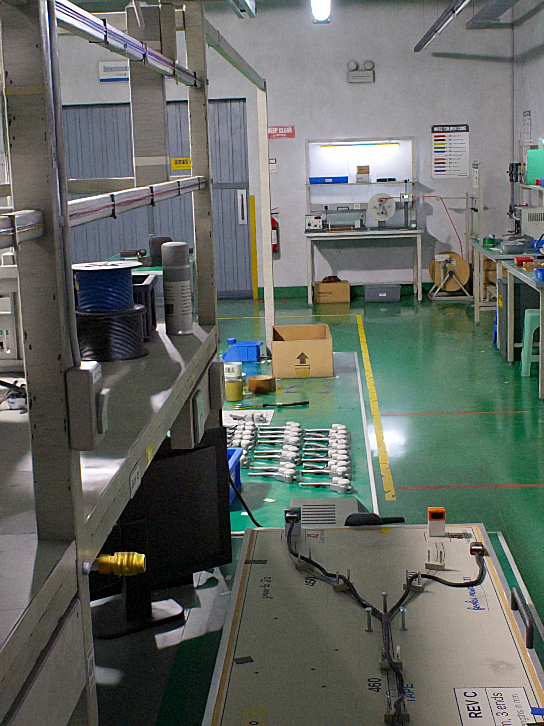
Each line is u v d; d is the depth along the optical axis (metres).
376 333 10.478
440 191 12.898
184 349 2.186
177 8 12.671
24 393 1.714
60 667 1.035
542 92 10.947
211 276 2.471
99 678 1.947
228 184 13.264
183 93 12.837
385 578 1.926
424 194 12.913
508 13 12.513
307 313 11.926
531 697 1.491
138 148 2.021
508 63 12.609
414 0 12.535
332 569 1.977
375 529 2.177
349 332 10.590
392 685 1.540
